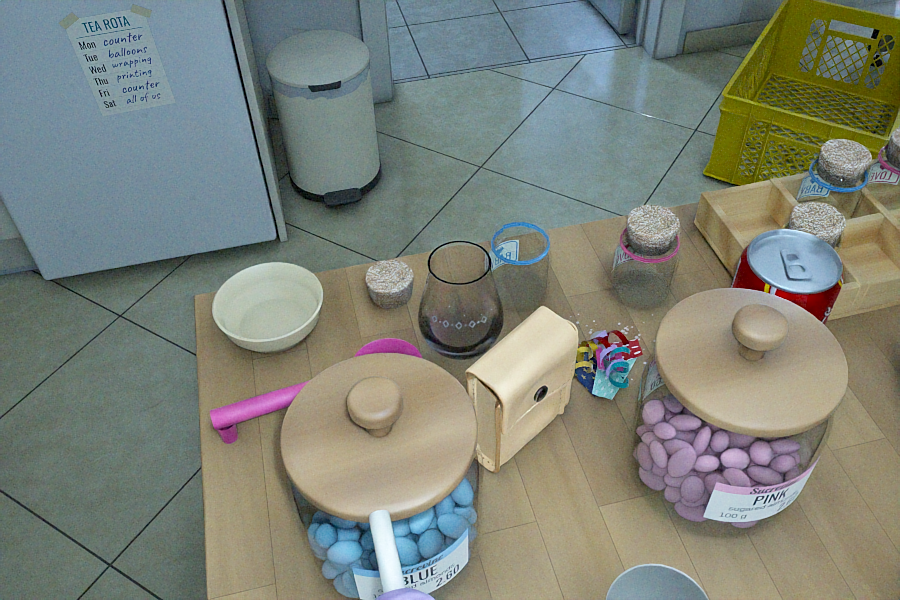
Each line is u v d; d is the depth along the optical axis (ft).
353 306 2.308
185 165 6.038
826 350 1.633
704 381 1.588
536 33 9.177
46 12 5.061
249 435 2.020
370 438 1.518
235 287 2.259
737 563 1.762
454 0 9.754
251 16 7.419
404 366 1.633
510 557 1.785
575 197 7.219
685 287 2.326
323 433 1.528
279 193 7.110
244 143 6.027
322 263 6.728
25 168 5.752
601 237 2.477
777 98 8.184
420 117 8.117
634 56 8.793
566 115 8.076
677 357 1.631
